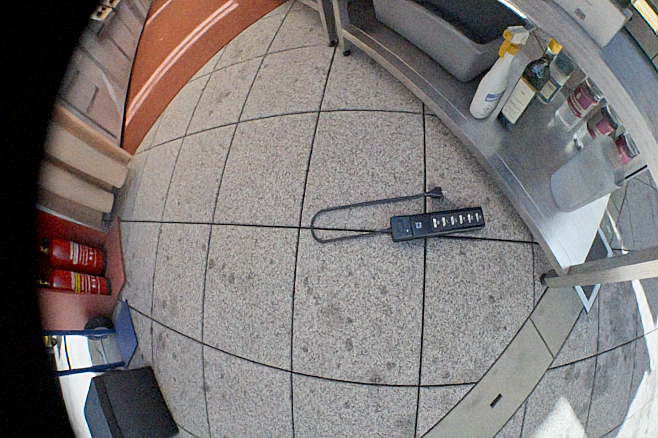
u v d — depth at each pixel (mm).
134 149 734
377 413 551
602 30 145
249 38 846
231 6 962
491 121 563
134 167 714
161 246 632
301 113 735
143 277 604
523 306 606
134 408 343
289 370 573
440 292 616
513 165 537
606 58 161
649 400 483
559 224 509
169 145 724
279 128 714
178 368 546
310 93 743
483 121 561
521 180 530
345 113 721
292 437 529
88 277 418
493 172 547
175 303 592
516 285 618
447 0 629
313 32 825
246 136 712
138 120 782
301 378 567
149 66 918
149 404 421
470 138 549
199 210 659
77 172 356
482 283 620
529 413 539
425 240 653
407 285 619
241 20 894
